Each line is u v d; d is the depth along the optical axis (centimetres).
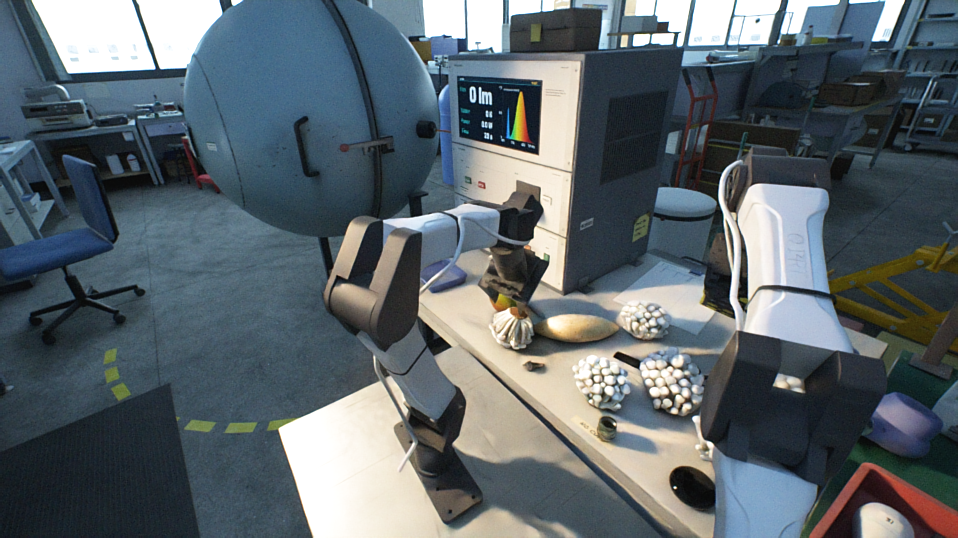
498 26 750.9
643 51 94.0
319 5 136.7
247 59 127.1
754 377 31.2
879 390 28.0
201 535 129.8
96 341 221.0
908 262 185.3
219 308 246.0
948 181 410.2
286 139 130.8
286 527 131.2
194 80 135.6
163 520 134.1
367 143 133.7
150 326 231.8
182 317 238.8
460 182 132.5
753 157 43.6
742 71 366.8
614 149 100.2
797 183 41.1
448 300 110.4
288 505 137.6
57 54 447.3
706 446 65.4
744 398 32.3
